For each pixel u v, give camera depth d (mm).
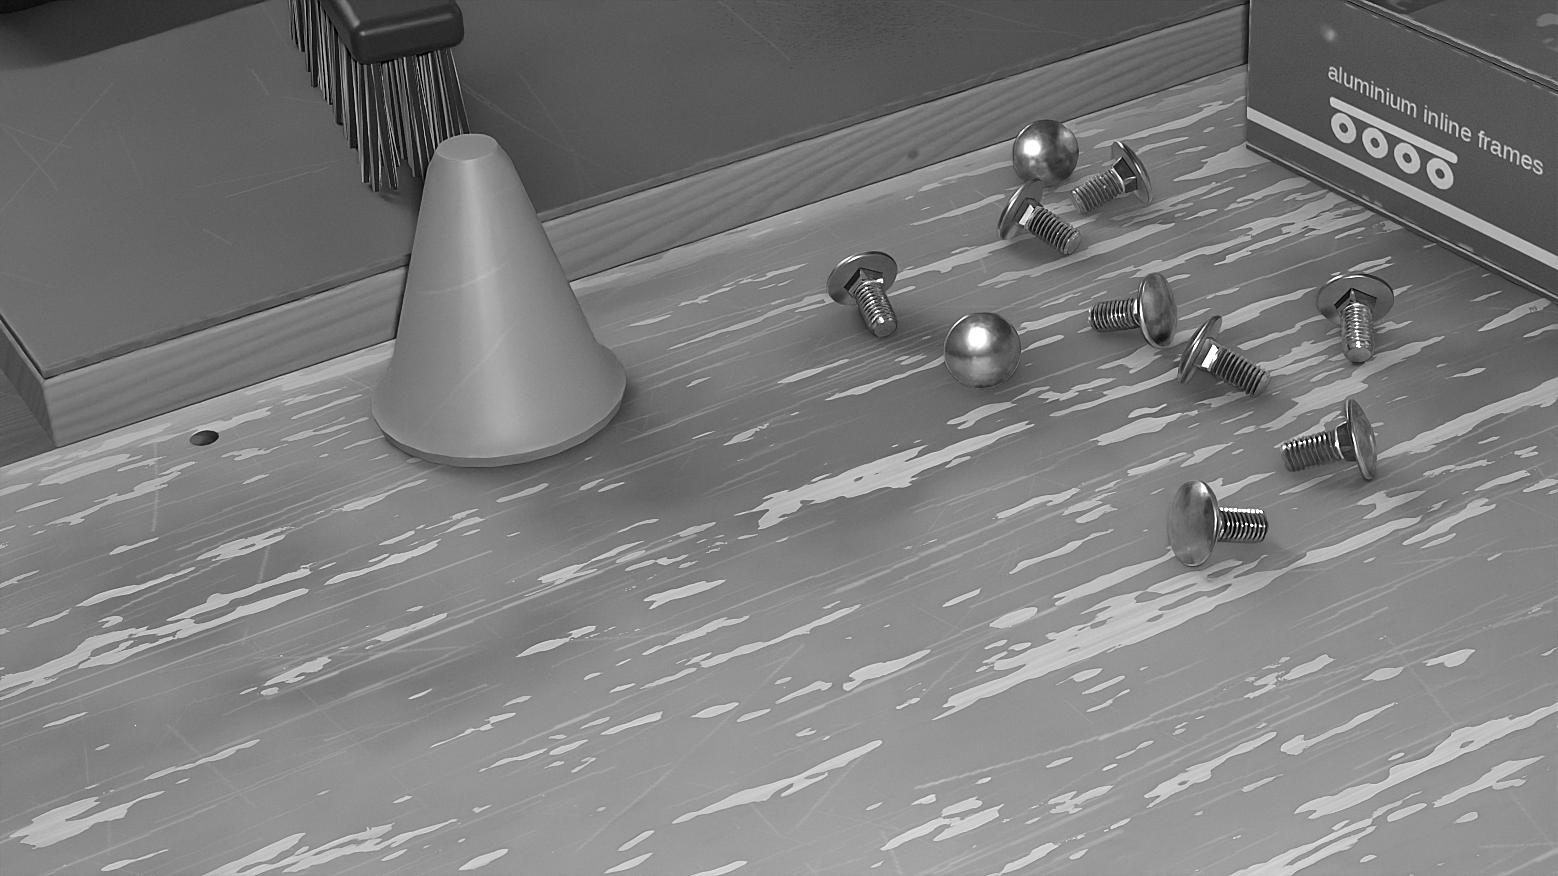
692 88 1052
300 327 944
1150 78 1087
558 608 791
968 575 792
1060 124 983
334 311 948
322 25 1040
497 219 838
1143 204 974
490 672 767
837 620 778
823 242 965
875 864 691
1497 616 760
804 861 693
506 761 734
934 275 940
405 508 839
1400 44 918
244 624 794
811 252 959
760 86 1050
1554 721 721
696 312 929
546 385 855
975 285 933
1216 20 1091
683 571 803
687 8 1116
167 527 839
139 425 890
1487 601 766
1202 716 732
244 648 784
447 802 721
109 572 820
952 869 687
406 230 969
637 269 956
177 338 924
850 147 1028
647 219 997
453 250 839
